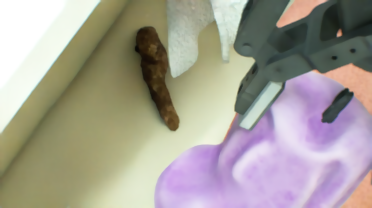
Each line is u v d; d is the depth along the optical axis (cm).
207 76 106.4
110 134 103.1
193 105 103.9
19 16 40.1
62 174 100.5
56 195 98.9
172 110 102.2
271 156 47.5
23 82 38.9
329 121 47.8
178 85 106.2
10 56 38.6
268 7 40.9
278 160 47.4
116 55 110.6
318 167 46.7
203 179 52.3
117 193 97.9
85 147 102.4
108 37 112.7
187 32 71.8
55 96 106.6
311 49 41.9
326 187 48.5
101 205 97.2
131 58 110.0
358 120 47.3
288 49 43.9
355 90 101.4
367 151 46.8
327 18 43.3
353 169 46.9
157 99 103.1
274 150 47.2
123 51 110.9
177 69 73.8
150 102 105.2
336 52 41.3
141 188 97.8
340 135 46.7
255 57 43.8
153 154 100.4
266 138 47.4
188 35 72.1
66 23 40.6
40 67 39.7
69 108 106.4
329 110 47.4
